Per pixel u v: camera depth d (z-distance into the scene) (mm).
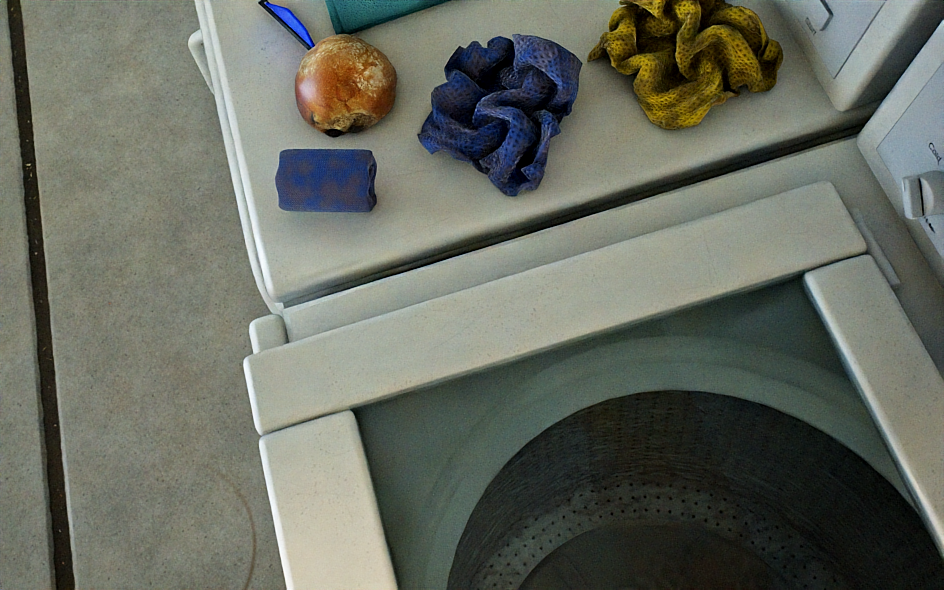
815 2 995
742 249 926
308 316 1002
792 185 973
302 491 896
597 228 990
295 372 950
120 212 2184
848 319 879
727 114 1022
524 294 944
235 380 1955
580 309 928
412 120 1087
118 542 1849
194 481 1876
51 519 1898
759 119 1012
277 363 957
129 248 2138
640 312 917
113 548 1845
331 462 904
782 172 982
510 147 1008
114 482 1903
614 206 1034
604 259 946
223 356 1983
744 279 913
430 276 998
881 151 946
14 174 2284
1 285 2153
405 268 1042
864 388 852
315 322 998
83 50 2420
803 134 1004
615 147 1027
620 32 1052
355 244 1030
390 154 1072
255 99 1138
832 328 881
